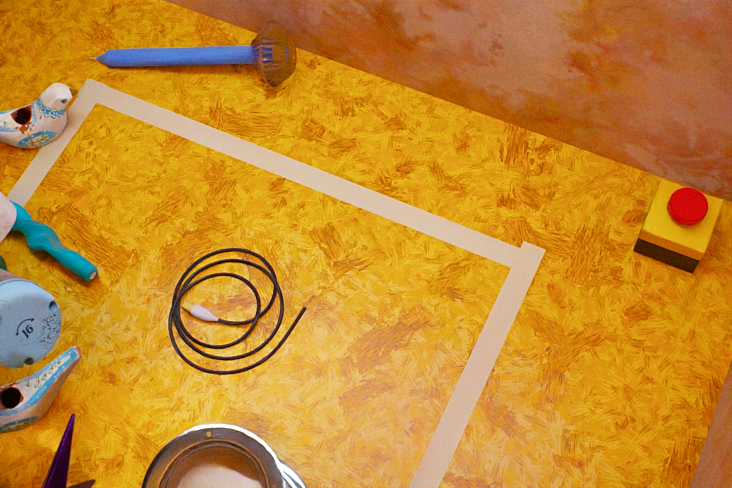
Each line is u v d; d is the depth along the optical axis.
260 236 1.130
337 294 1.093
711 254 1.092
